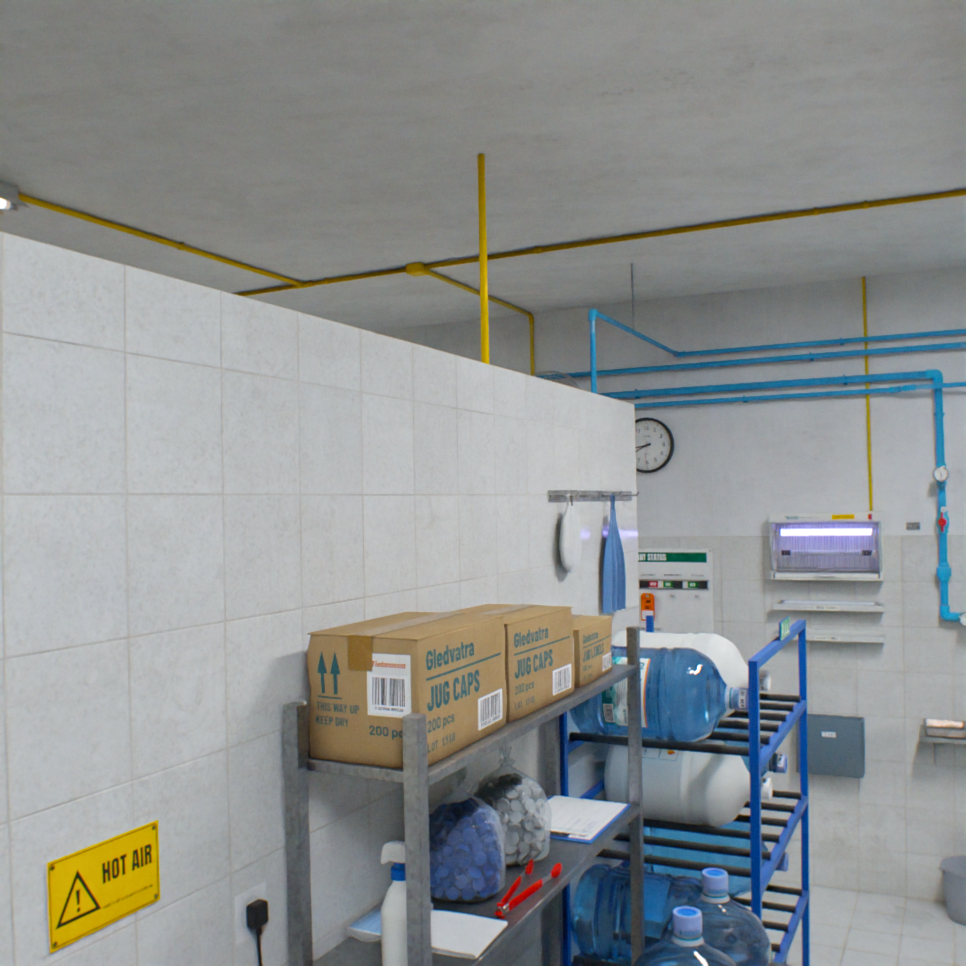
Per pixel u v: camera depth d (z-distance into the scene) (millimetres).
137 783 1386
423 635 1632
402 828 2039
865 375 4362
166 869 1430
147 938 1389
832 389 4490
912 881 4297
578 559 2885
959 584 4234
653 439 4853
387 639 1618
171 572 1462
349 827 1863
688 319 4801
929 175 3019
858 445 4435
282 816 1681
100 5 1897
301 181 2999
